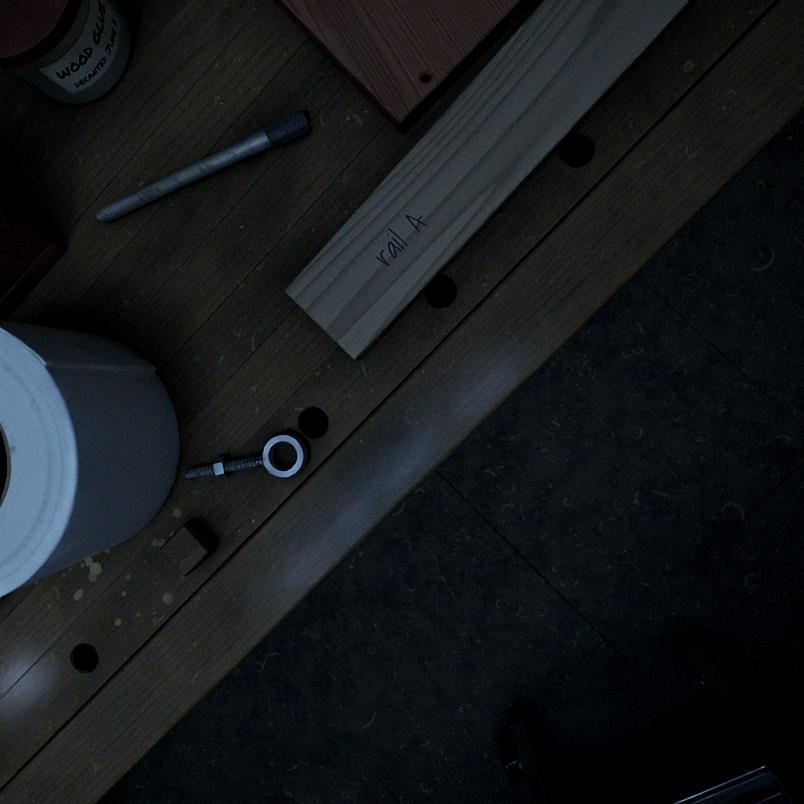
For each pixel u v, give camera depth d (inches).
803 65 12.77
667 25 12.53
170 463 14.46
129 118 14.95
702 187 13.10
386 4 13.28
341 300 13.53
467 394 13.92
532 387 47.48
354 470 14.33
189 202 14.78
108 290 15.13
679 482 46.08
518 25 13.58
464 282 13.87
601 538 46.99
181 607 15.09
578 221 13.49
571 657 47.51
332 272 13.54
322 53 14.23
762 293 44.96
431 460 14.07
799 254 44.55
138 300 15.02
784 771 34.00
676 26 13.11
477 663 48.57
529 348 13.70
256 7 14.43
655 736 46.73
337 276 13.53
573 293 13.53
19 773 15.81
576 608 47.37
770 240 44.81
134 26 14.88
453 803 49.09
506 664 48.24
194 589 14.98
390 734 49.72
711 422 45.66
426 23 13.17
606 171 13.38
